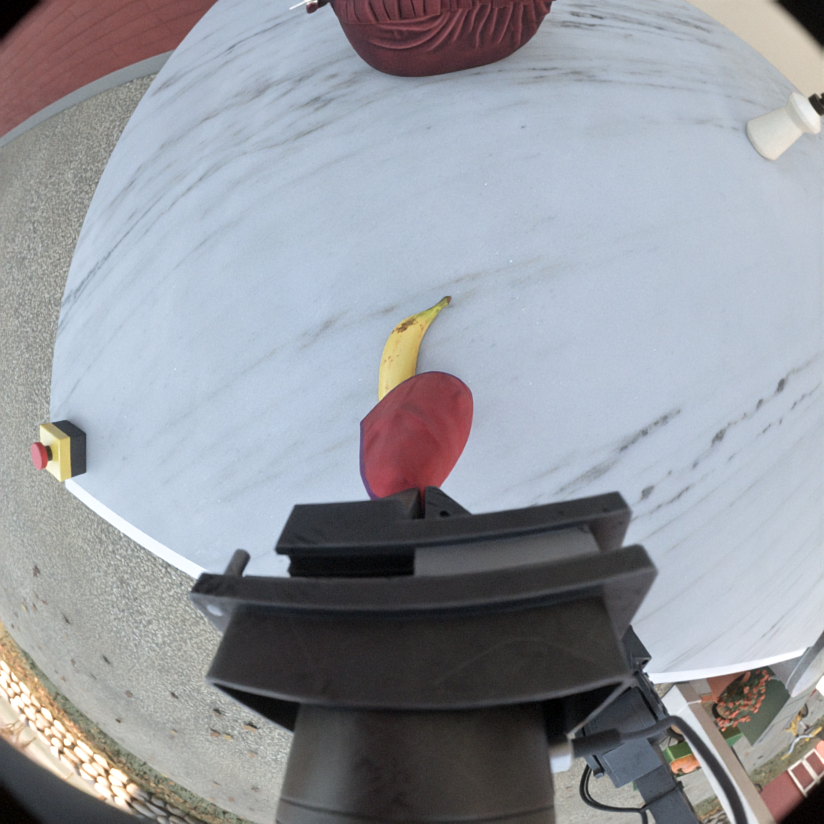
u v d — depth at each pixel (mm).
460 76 259
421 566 66
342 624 57
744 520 300
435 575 64
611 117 251
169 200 301
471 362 304
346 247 298
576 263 283
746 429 286
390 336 287
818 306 245
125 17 408
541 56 243
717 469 296
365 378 313
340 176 288
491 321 298
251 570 354
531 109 260
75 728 2165
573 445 307
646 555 53
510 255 288
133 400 338
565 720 65
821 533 287
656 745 156
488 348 301
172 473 346
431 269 295
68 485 377
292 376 318
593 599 52
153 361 329
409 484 140
